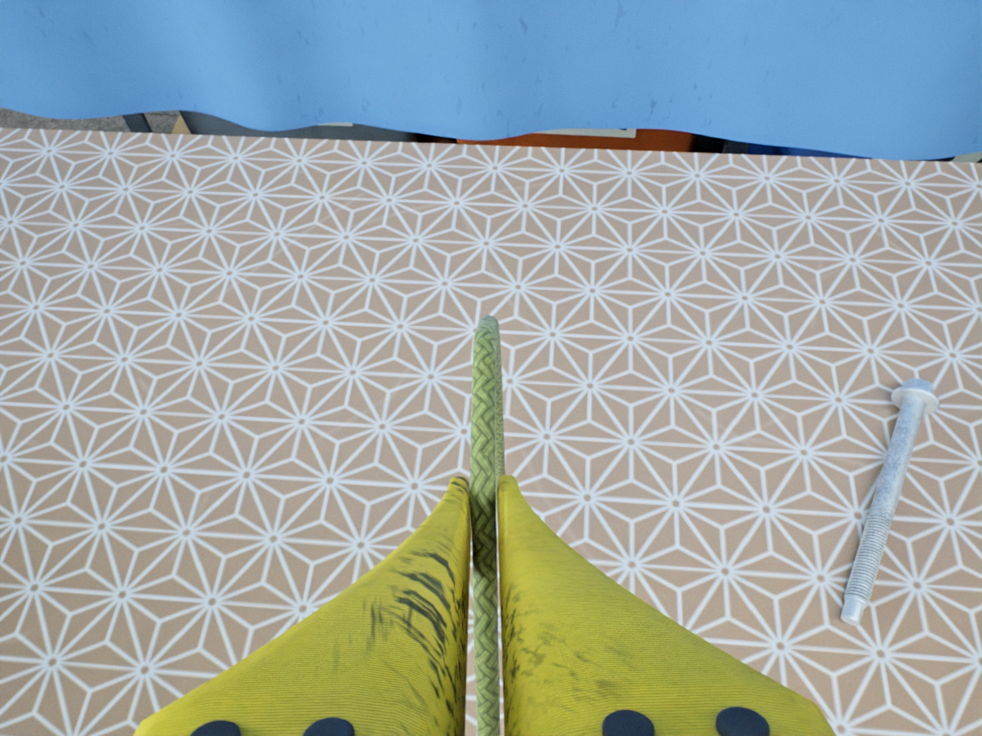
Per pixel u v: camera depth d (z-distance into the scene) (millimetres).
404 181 601
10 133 643
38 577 445
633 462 472
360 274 554
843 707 397
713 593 429
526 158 610
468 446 481
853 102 566
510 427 487
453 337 524
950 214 568
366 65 587
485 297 540
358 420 493
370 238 572
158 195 601
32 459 485
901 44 523
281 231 578
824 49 538
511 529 118
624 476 467
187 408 501
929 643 412
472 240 568
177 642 424
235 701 73
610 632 85
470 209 584
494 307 536
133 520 462
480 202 587
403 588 97
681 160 604
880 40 525
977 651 410
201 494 469
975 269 541
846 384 496
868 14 512
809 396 492
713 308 530
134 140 634
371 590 97
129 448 487
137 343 529
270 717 71
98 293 552
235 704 73
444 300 540
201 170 614
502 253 561
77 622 431
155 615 432
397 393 502
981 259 545
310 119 632
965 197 576
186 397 505
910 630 416
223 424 494
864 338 514
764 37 539
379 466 475
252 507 464
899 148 589
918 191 580
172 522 460
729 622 421
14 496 472
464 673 100
